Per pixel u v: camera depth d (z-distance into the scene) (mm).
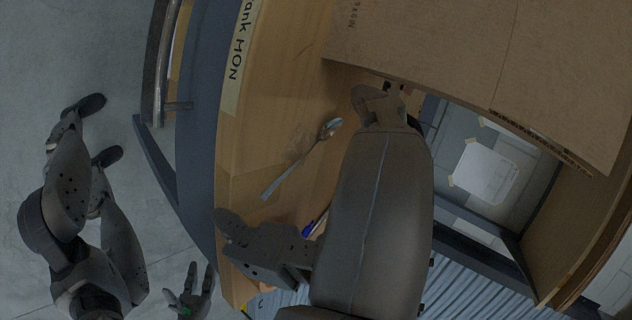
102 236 291
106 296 151
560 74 81
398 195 63
